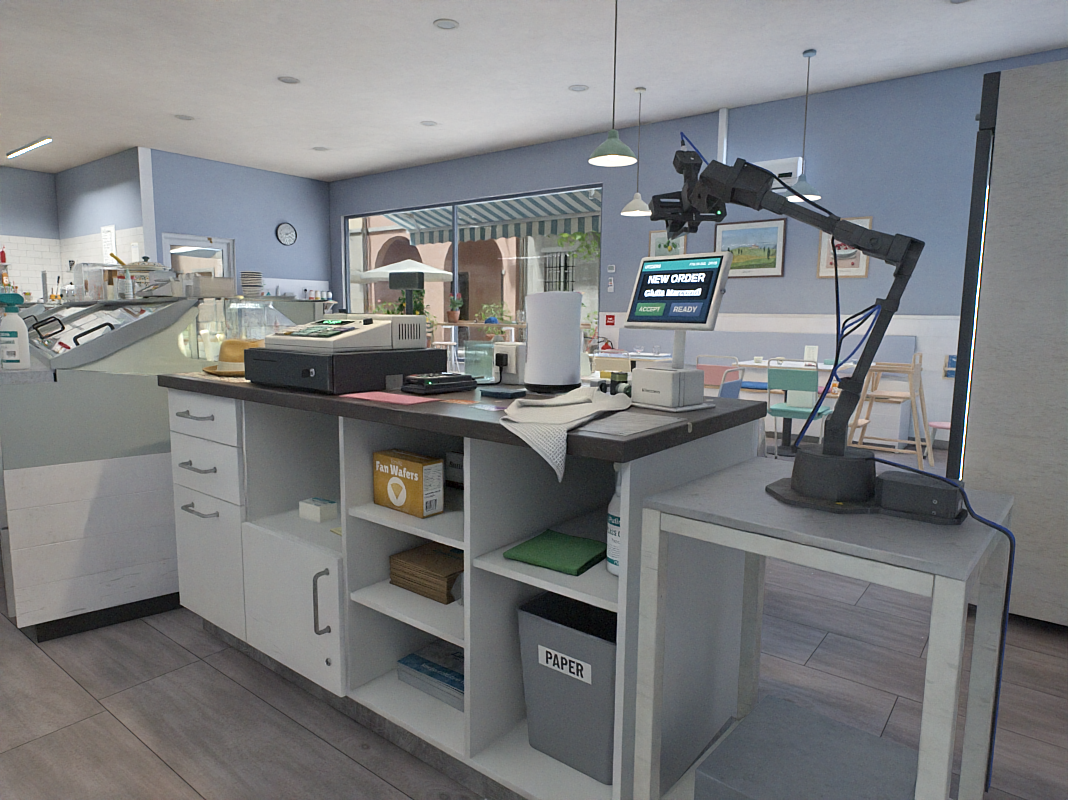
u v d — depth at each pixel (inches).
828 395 233.18
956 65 217.02
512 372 79.52
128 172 346.44
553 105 263.55
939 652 34.19
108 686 79.90
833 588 111.29
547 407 60.02
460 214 417.38
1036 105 90.60
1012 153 92.67
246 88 247.65
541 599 63.17
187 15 186.80
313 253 420.77
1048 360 92.34
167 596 99.63
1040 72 90.03
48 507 88.55
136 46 209.27
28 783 63.45
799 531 38.58
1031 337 93.26
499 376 81.30
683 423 52.77
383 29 194.54
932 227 226.95
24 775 64.52
